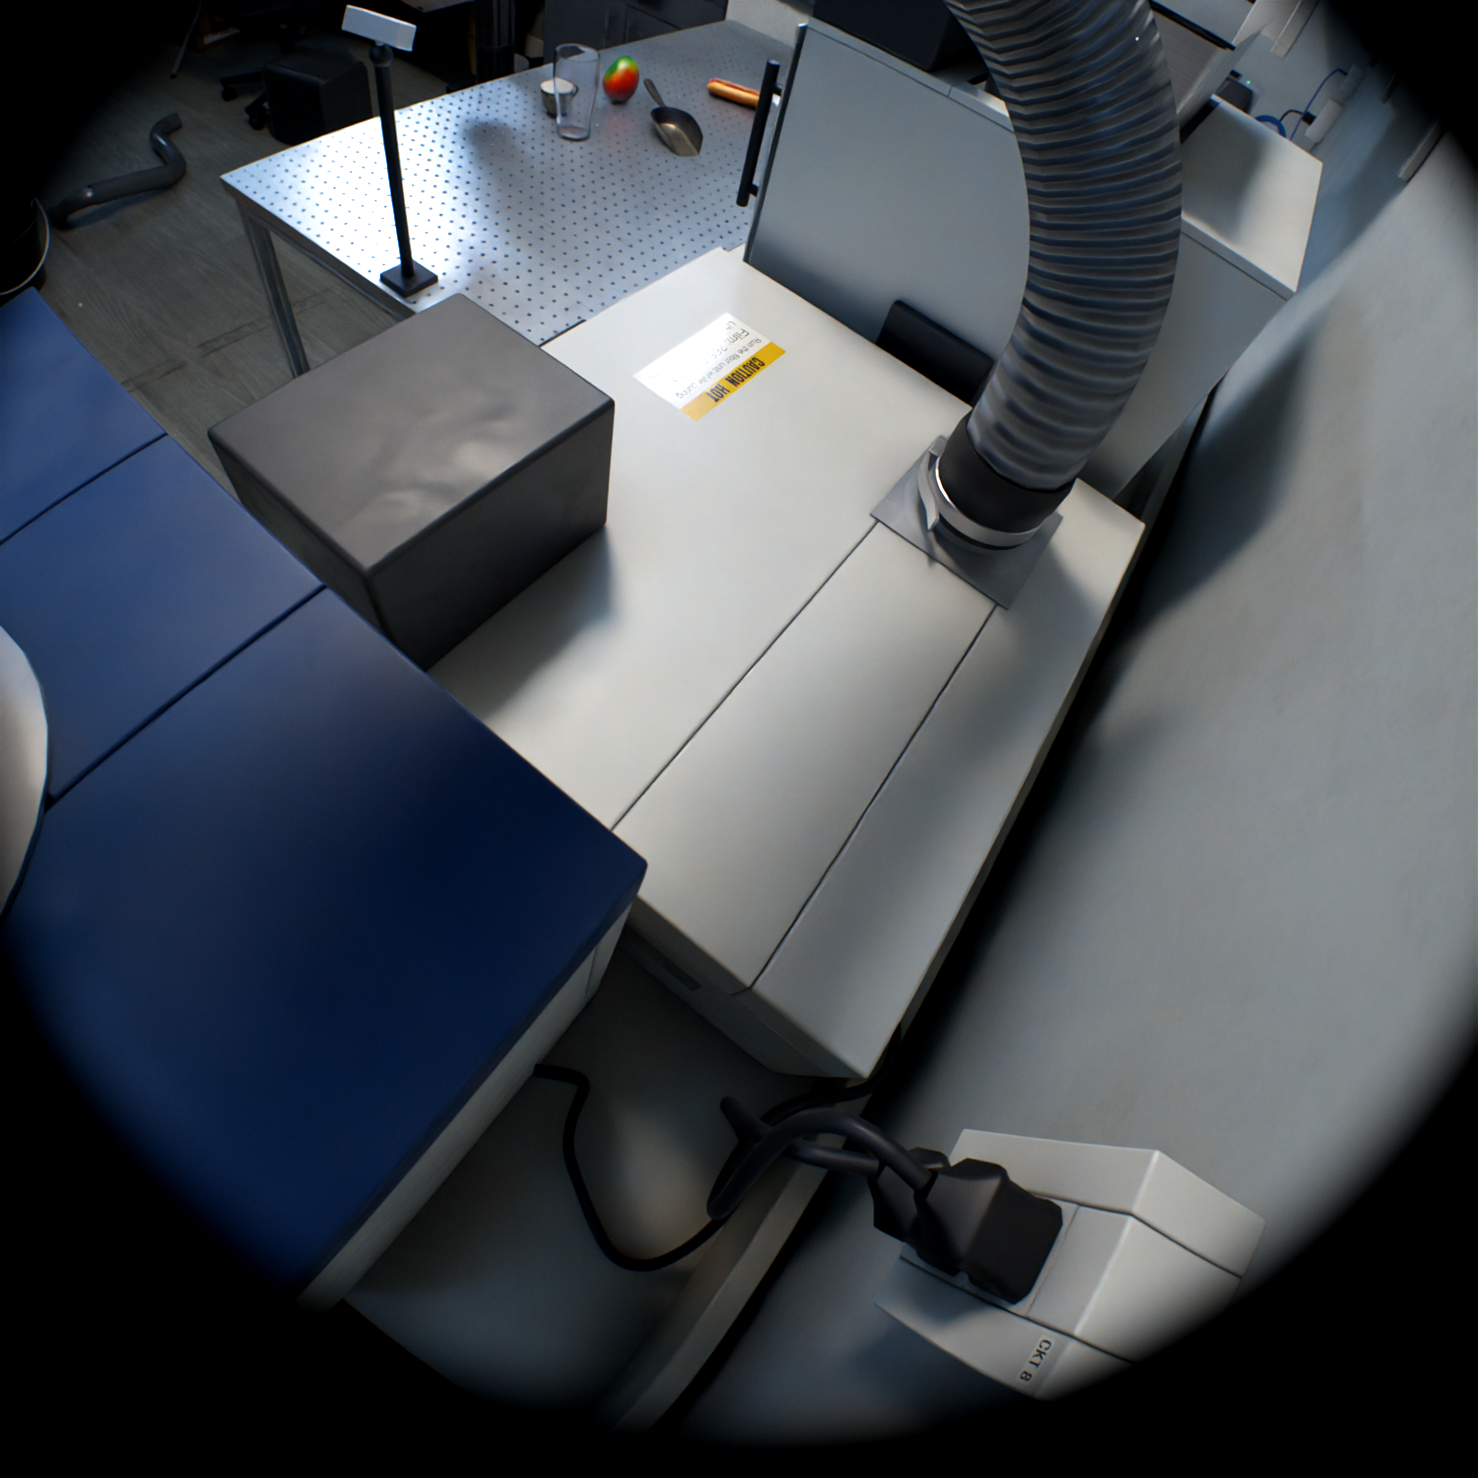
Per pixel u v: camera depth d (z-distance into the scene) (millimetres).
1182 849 359
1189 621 566
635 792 376
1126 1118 259
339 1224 117
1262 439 684
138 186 2021
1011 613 498
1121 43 287
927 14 461
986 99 486
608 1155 445
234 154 2322
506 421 351
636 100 1467
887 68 501
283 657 172
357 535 300
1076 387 396
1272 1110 199
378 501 311
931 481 510
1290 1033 216
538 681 396
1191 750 422
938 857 394
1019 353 410
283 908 144
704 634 435
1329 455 500
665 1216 432
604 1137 450
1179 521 790
